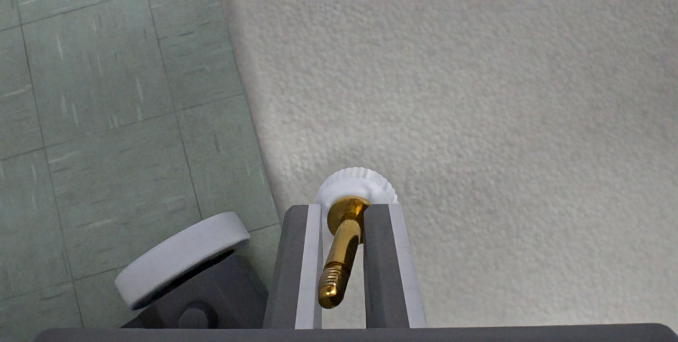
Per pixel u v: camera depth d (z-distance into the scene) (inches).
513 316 8.39
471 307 8.39
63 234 37.03
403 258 4.67
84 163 37.75
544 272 8.49
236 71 38.95
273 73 8.82
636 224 8.64
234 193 37.74
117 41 39.03
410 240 8.51
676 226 8.65
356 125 8.74
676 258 8.58
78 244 36.97
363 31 8.96
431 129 8.76
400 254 4.73
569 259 8.53
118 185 37.60
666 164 8.79
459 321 8.36
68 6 39.31
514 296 8.43
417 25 9.00
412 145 8.72
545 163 8.73
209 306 28.24
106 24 39.19
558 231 8.59
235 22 8.97
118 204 37.42
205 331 3.20
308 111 8.75
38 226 37.06
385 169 8.65
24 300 36.34
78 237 37.03
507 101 8.86
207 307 27.97
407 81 8.86
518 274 8.48
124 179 37.67
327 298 4.66
